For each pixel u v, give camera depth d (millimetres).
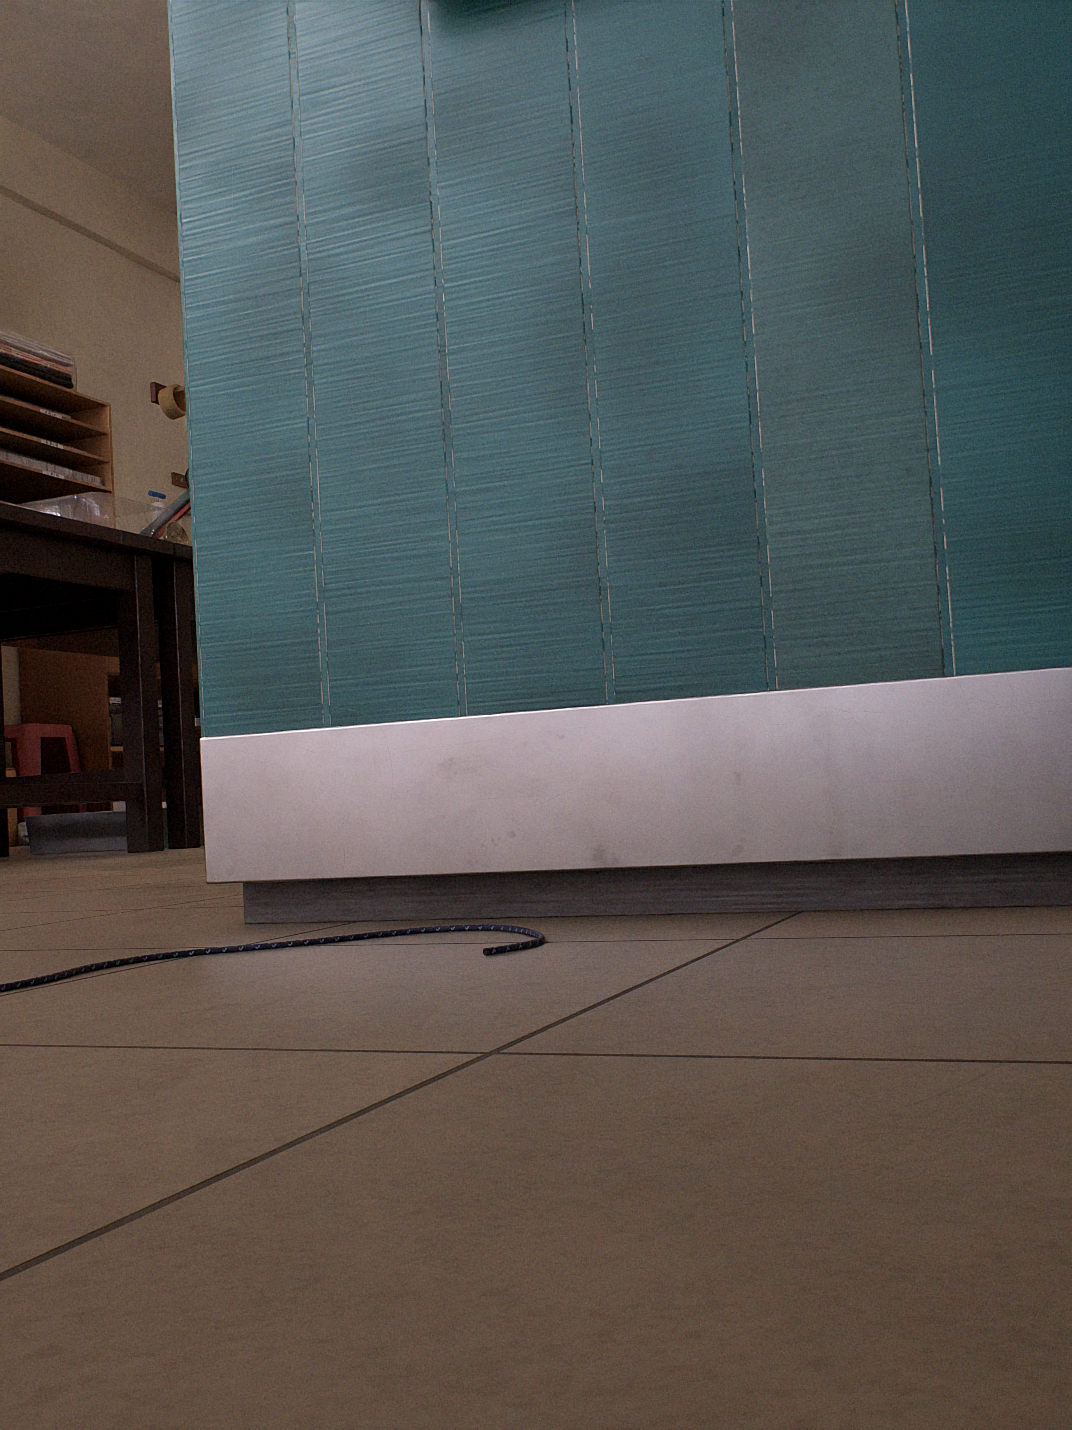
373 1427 178
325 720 938
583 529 871
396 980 625
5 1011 598
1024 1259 225
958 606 785
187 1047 478
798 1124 322
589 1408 180
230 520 970
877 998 497
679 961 635
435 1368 195
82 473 3593
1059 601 765
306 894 970
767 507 828
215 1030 511
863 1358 190
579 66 880
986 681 776
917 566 794
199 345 983
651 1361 193
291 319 955
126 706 3272
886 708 796
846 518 810
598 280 871
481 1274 233
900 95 804
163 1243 260
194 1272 242
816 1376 185
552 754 872
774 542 826
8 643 3686
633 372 861
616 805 855
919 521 795
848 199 814
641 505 857
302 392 950
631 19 867
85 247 6400
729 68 843
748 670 830
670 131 856
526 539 885
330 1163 311
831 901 834
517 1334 206
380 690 922
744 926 773
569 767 868
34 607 3429
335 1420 180
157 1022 540
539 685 880
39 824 3626
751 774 824
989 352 782
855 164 813
